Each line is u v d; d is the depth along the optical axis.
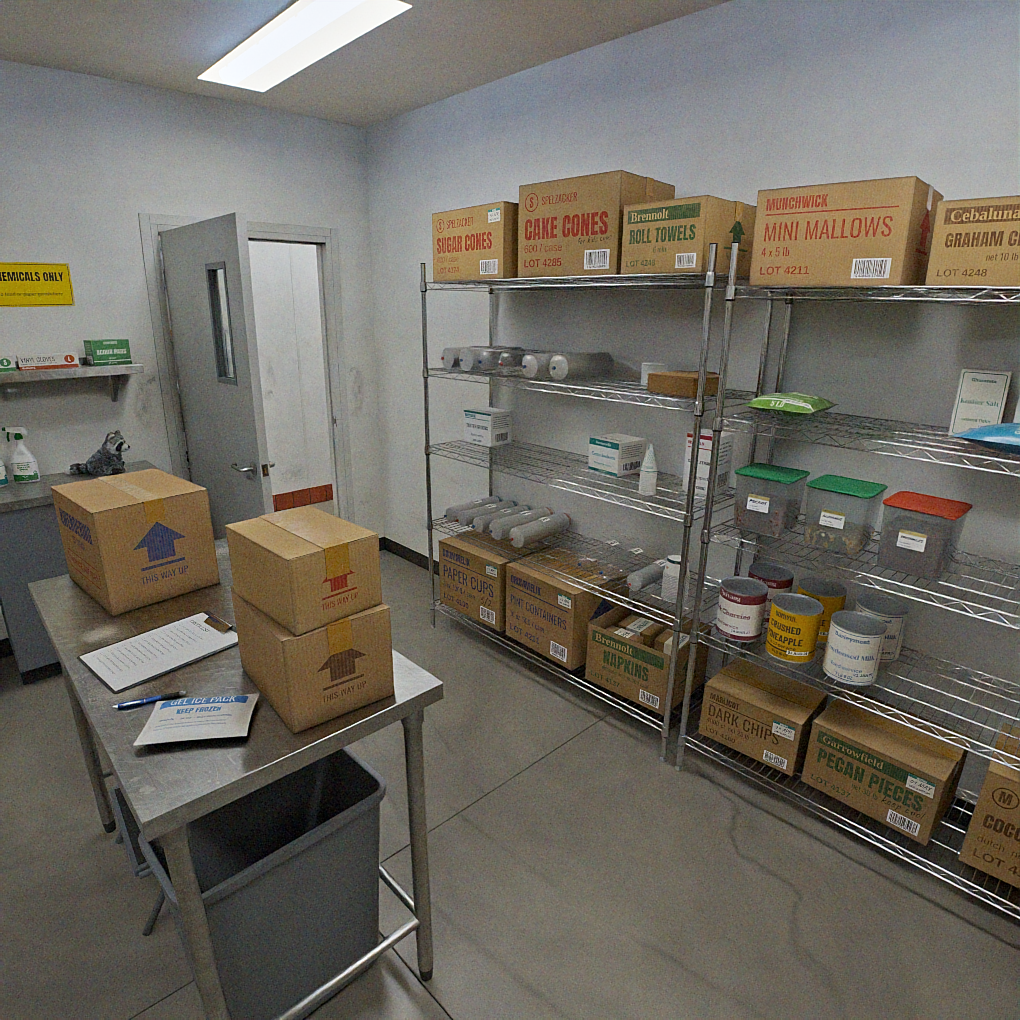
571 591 2.712
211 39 2.468
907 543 1.745
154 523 1.649
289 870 1.339
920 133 1.824
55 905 1.787
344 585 1.186
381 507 4.510
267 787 1.541
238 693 1.302
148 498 1.644
